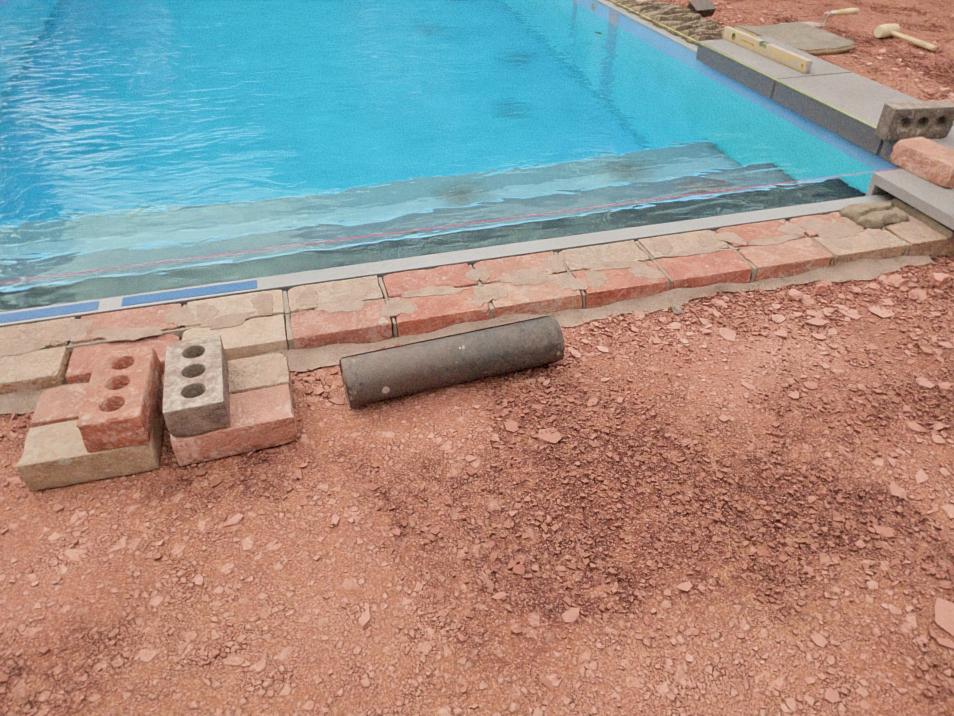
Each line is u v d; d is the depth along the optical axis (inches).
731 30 128.24
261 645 40.58
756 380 59.29
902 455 52.45
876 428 54.57
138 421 48.35
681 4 174.59
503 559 45.26
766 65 116.97
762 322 66.22
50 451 49.17
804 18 162.24
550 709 37.65
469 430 54.62
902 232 75.61
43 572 44.50
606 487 50.08
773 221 77.75
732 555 45.43
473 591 43.41
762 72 113.99
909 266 74.21
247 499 49.24
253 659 39.90
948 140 90.20
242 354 60.29
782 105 112.34
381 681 38.85
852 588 43.49
